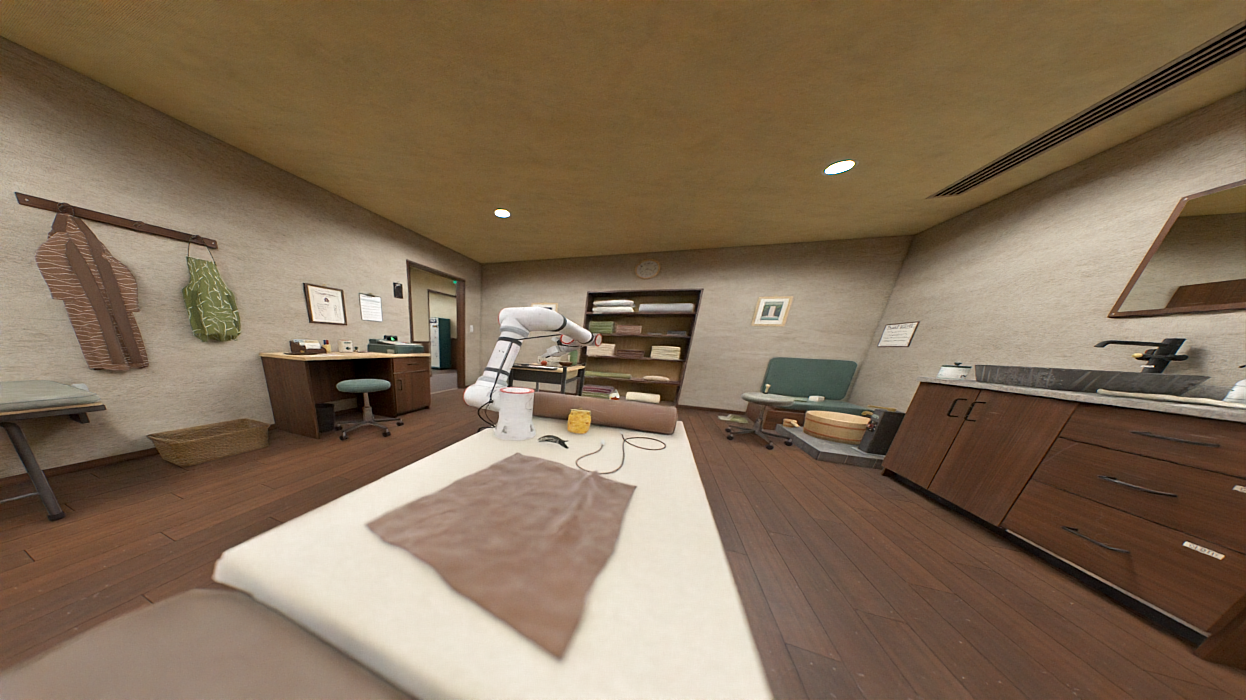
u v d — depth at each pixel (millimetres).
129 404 1562
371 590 369
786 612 839
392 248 2838
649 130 1471
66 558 917
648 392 3739
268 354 1983
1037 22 932
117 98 1374
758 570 996
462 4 953
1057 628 827
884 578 985
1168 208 1243
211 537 1037
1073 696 658
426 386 2897
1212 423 793
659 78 1184
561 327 1064
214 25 1054
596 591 381
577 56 1108
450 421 2612
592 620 341
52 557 918
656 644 316
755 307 3115
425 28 1032
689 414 3312
